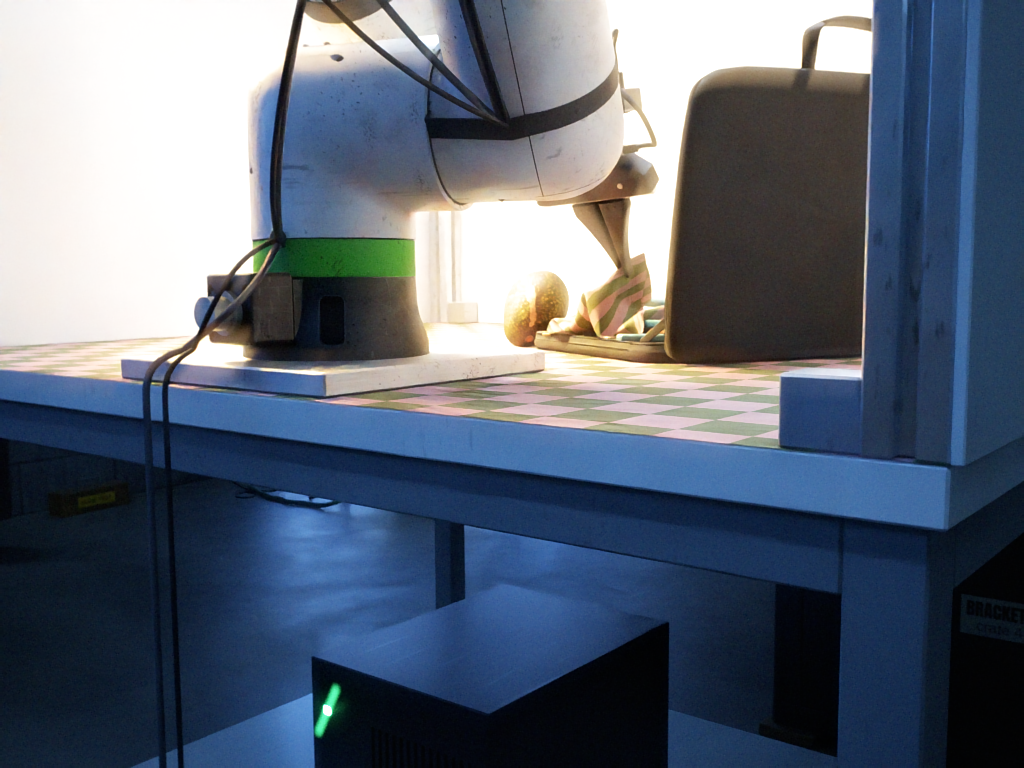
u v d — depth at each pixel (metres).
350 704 1.086
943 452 0.451
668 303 0.929
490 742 0.970
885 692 0.487
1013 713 1.565
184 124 1.466
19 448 4.006
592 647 1.139
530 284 1.201
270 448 0.753
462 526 1.912
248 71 1.545
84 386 0.884
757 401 0.683
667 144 1.600
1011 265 0.487
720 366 0.942
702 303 0.933
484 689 1.026
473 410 0.648
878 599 0.485
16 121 1.283
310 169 0.806
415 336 0.856
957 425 0.446
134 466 4.411
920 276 0.459
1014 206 0.485
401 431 0.654
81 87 1.345
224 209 1.527
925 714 0.478
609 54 0.752
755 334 0.967
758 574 0.522
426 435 0.641
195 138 1.482
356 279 0.821
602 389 0.761
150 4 1.414
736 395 0.717
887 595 0.482
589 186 0.805
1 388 0.976
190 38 1.465
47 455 4.098
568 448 0.575
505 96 0.732
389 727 1.052
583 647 1.140
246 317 0.787
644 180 1.009
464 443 0.622
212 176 1.507
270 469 0.755
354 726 1.086
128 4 1.389
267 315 0.793
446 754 1.006
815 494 0.489
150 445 0.757
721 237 0.923
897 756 0.486
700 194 0.902
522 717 1.007
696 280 0.924
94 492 4.085
